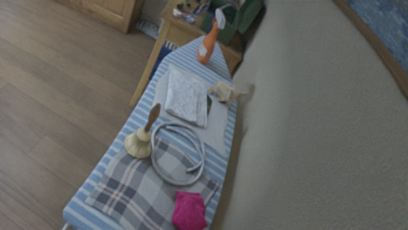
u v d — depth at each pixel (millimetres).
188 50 992
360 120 160
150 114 581
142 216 526
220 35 1188
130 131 705
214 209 510
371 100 139
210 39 865
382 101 111
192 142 661
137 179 597
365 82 163
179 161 625
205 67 917
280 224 280
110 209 545
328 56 312
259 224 354
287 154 381
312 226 187
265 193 400
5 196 1438
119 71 2200
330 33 315
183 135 683
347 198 134
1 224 1316
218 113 742
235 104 772
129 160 637
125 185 588
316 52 375
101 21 2737
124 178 602
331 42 306
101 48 2417
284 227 262
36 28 2606
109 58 2318
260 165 497
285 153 392
